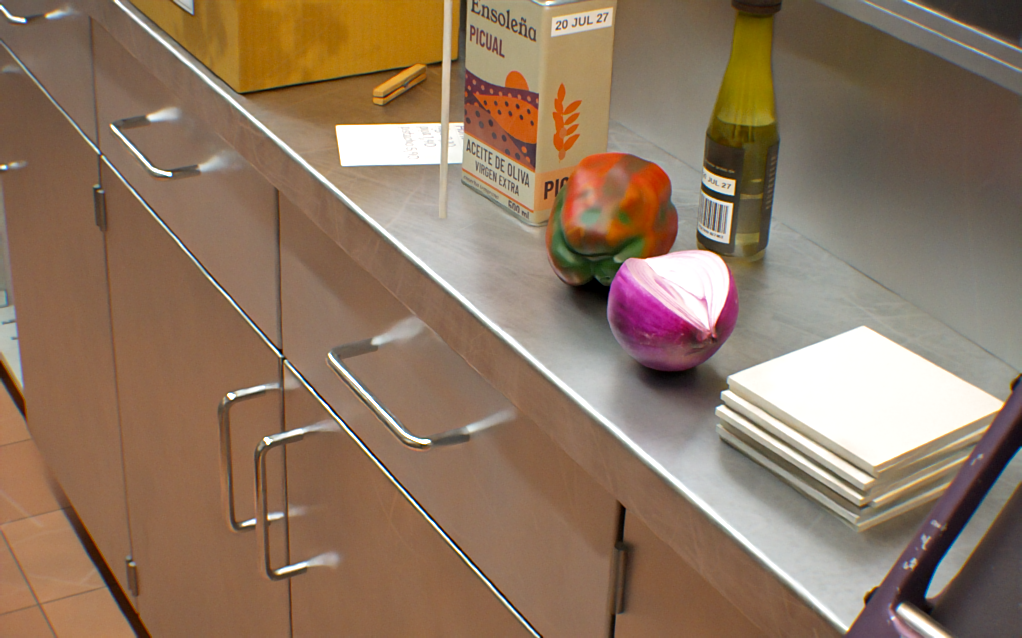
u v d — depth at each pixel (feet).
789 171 3.553
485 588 3.571
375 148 3.886
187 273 4.946
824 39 3.361
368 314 3.814
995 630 1.227
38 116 6.209
